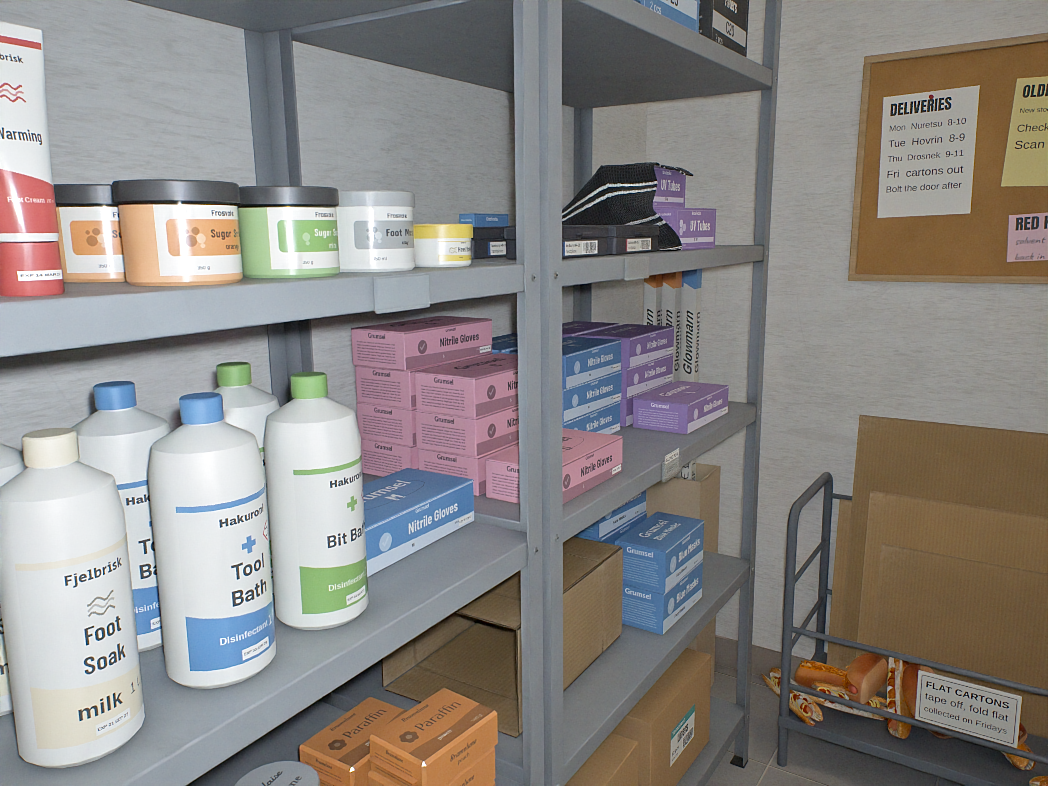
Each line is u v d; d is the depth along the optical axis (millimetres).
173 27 1066
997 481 1887
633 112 2179
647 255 1245
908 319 1983
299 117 1248
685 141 2203
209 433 687
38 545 572
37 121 540
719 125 2148
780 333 2151
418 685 1370
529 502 1015
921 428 1963
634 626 1565
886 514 2007
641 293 2329
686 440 1503
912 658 1754
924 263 1938
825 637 1846
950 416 1970
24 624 583
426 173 1504
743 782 1897
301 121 1252
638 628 1561
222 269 649
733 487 2292
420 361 1265
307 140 1265
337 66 1302
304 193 714
